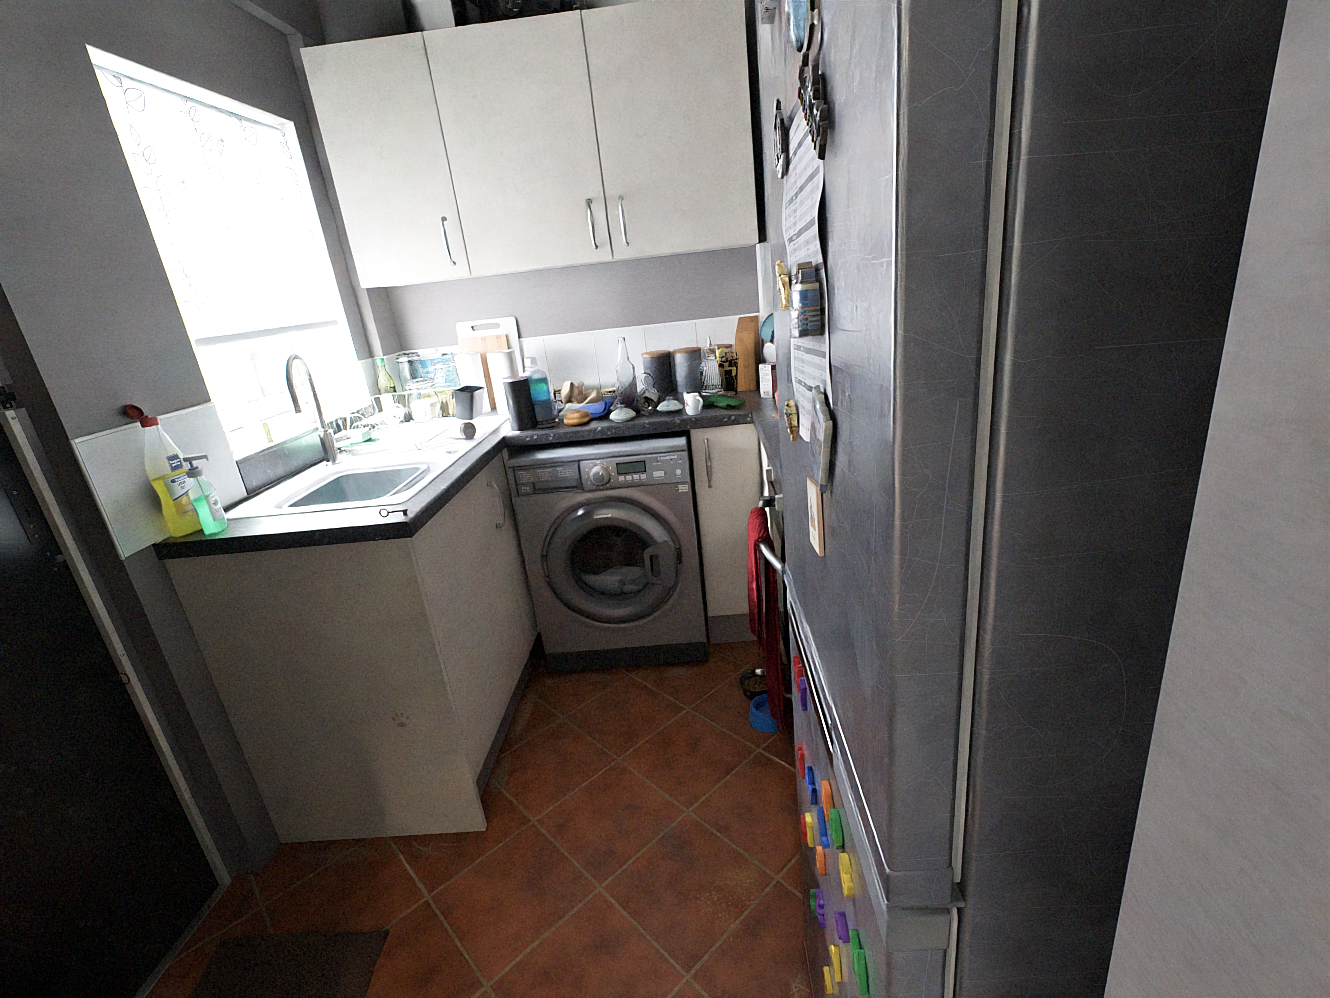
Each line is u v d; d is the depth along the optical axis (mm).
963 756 457
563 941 1399
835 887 772
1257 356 198
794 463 794
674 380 2621
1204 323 342
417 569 1455
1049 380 355
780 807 1679
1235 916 227
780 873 1500
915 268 337
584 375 2623
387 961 1398
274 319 1958
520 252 2174
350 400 2412
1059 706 428
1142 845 276
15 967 1159
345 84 2016
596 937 1400
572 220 2135
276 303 1975
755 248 2448
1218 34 298
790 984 1267
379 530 1402
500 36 1962
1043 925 498
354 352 2350
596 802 1762
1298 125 178
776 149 658
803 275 538
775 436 1738
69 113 1326
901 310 345
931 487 378
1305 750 193
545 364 2612
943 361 353
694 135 2040
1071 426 363
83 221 1335
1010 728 436
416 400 2647
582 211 2125
